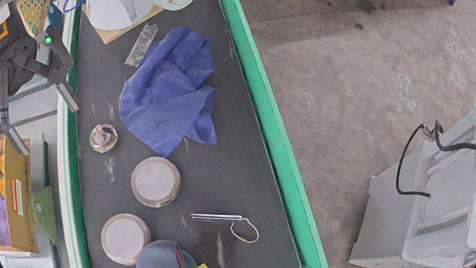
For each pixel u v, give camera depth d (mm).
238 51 780
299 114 1586
